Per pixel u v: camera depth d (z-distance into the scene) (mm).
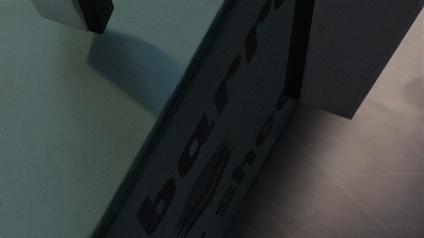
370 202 172
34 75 119
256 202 179
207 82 121
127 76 115
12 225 116
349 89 95
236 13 118
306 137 178
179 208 140
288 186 177
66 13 109
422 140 171
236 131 148
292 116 180
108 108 115
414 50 175
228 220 176
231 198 169
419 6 71
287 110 175
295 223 176
